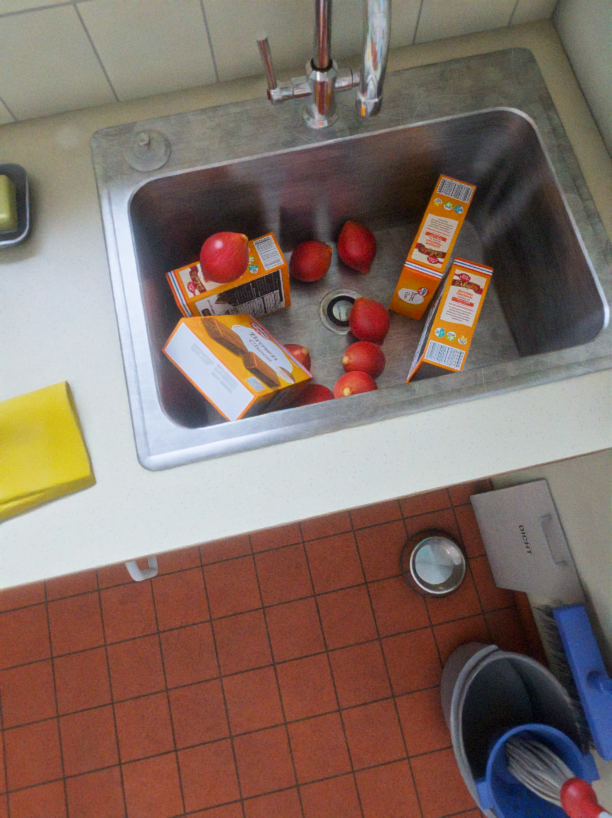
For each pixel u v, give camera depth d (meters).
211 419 0.882
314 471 0.619
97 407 0.641
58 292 0.678
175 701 1.381
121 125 0.735
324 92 0.677
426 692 1.380
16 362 0.656
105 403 0.642
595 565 0.997
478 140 0.791
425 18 0.731
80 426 0.634
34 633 1.426
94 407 0.641
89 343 0.661
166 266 0.855
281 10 0.673
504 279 0.897
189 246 0.879
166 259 0.854
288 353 0.812
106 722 1.371
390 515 1.490
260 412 0.723
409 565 1.408
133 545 0.601
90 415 0.639
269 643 1.413
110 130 0.733
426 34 0.756
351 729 1.361
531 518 1.195
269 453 0.625
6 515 0.607
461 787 1.327
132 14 0.636
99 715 1.375
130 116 0.743
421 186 0.865
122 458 0.625
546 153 0.719
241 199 0.798
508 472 0.616
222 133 0.731
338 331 0.915
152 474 0.621
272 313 0.927
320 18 0.589
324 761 1.344
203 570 1.460
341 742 1.354
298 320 0.923
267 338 0.804
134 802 1.327
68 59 0.673
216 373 0.671
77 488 0.615
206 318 0.720
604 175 0.711
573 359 0.646
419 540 1.428
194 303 0.780
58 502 0.614
